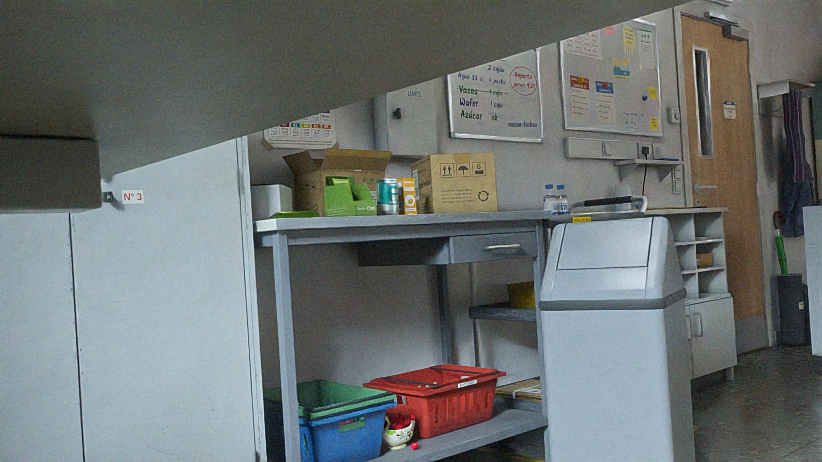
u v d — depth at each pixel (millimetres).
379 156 2529
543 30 205
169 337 1817
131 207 1772
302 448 2155
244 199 1965
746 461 2610
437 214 2290
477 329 3041
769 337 4941
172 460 1808
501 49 222
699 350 3714
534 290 2916
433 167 2474
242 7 170
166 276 1819
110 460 1714
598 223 2299
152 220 1803
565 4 183
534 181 3492
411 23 190
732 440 2873
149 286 1791
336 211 2217
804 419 3108
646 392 2080
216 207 1913
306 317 2655
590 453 2160
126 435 1740
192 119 305
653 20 4225
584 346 2161
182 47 199
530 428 2569
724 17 4673
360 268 2818
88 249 1705
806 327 4977
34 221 1634
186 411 1836
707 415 3273
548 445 2639
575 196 3688
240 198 1958
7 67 208
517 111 3422
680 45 4379
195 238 1872
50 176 321
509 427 2516
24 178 314
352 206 2147
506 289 3334
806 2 5615
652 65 4173
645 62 4128
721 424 3112
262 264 2551
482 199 2506
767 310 4940
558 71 3647
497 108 3336
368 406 2193
